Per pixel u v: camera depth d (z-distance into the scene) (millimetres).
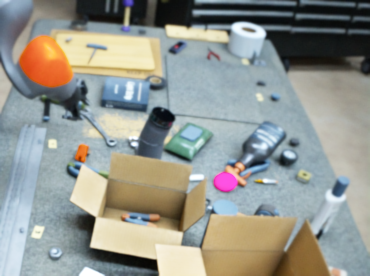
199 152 1721
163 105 1909
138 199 1445
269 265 1231
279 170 1693
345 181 1357
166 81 2039
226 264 1219
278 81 2134
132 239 1278
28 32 4018
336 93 3772
